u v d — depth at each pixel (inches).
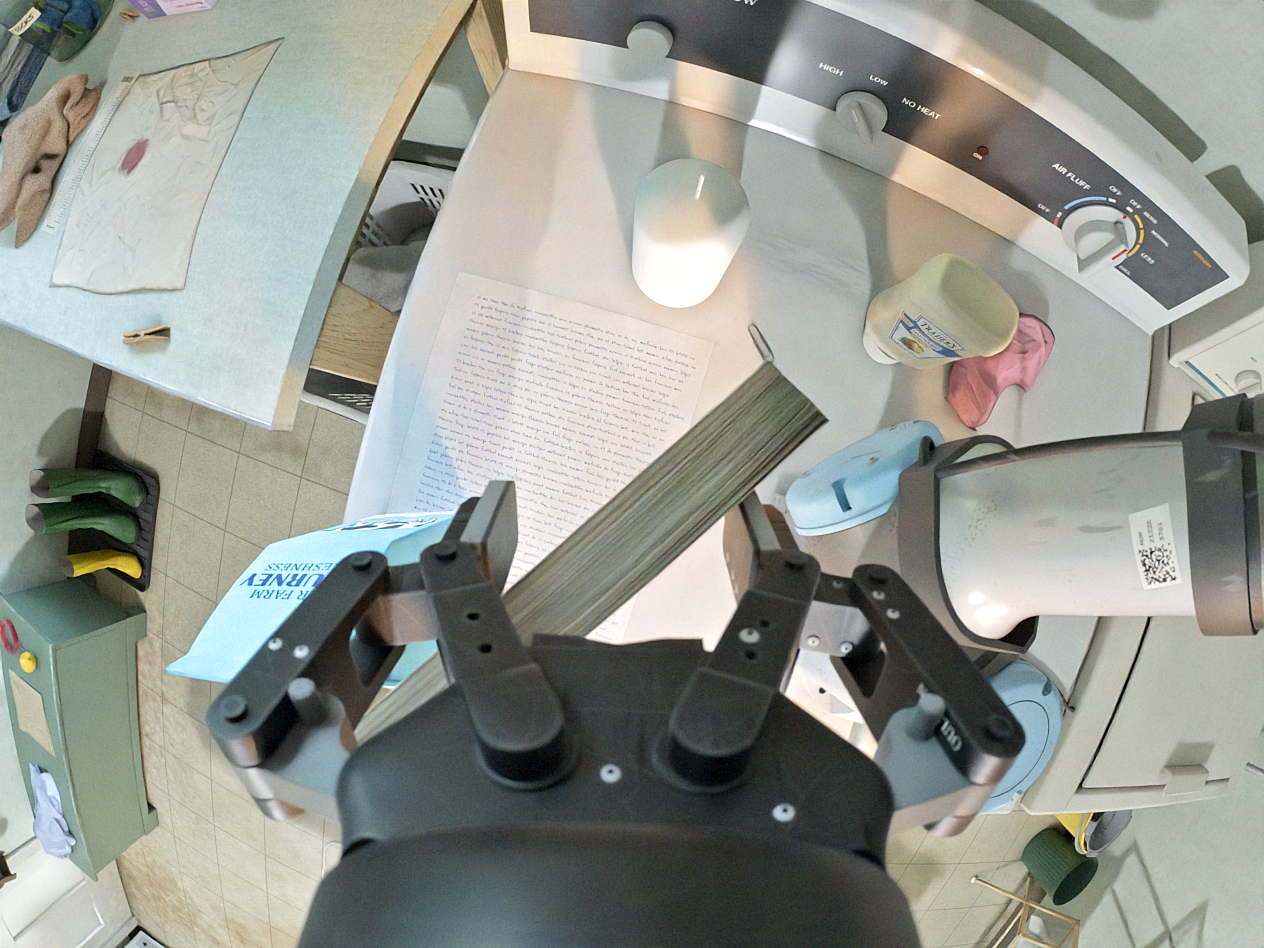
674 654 3.83
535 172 16.90
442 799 2.63
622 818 2.61
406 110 17.94
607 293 17.06
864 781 2.75
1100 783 17.68
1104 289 16.49
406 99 17.54
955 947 56.04
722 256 12.68
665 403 17.18
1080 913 43.40
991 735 2.85
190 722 54.37
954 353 13.36
